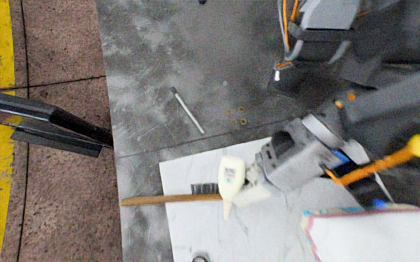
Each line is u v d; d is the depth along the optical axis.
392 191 0.396
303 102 0.449
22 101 0.686
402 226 0.341
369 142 0.175
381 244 0.335
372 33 0.187
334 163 0.219
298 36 0.314
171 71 0.466
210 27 0.507
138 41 0.489
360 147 0.418
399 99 0.156
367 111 0.173
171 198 0.354
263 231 0.366
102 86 1.450
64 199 1.216
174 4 0.526
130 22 0.505
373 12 0.192
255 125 0.430
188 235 0.361
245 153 0.409
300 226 0.370
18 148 1.302
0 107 0.658
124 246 0.355
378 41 0.181
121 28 0.499
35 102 0.706
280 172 0.236
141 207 0.375
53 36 1.561
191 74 0.465
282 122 0.433
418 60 0.186
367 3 0.534
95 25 1.606
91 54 1.527
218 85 0.458
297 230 0.368
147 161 0.401
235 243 0.359
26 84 1.436
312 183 0.394
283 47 0.493
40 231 1.167
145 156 0.404
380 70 0.186
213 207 0.376
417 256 0.334
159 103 0.440
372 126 0.172
